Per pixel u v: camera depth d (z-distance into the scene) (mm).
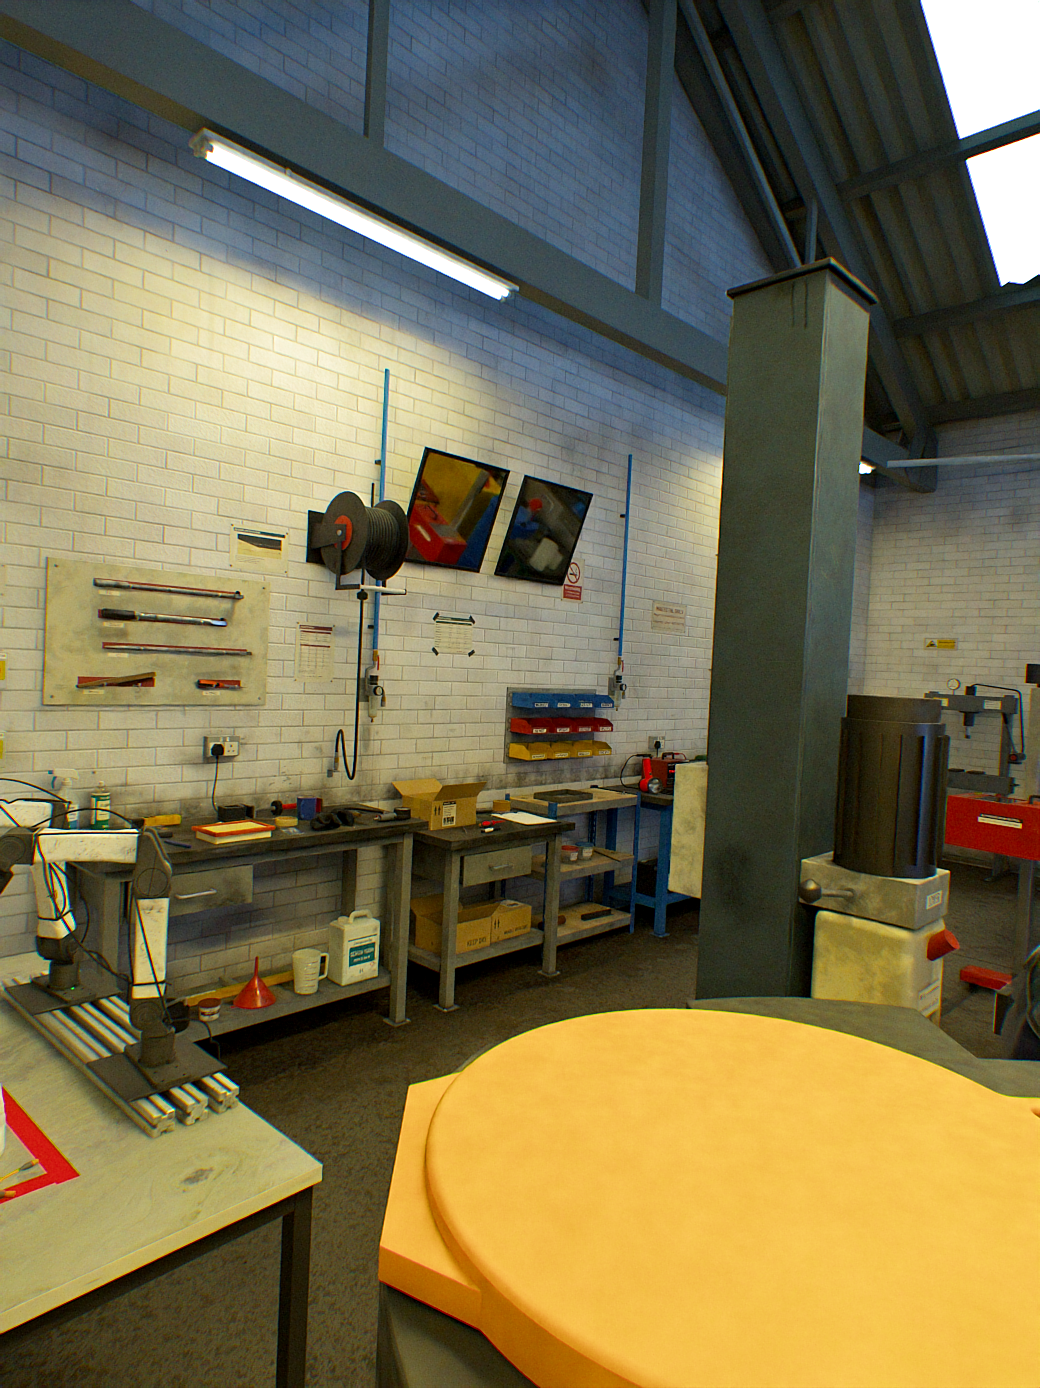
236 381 3628
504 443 4770
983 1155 630
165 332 3405
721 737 1576
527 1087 698
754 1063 762
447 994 3942
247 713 3749
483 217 3829
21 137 3010
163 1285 2151
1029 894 4365
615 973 4527
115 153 3234
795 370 1483
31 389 3076
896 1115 682
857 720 1423
